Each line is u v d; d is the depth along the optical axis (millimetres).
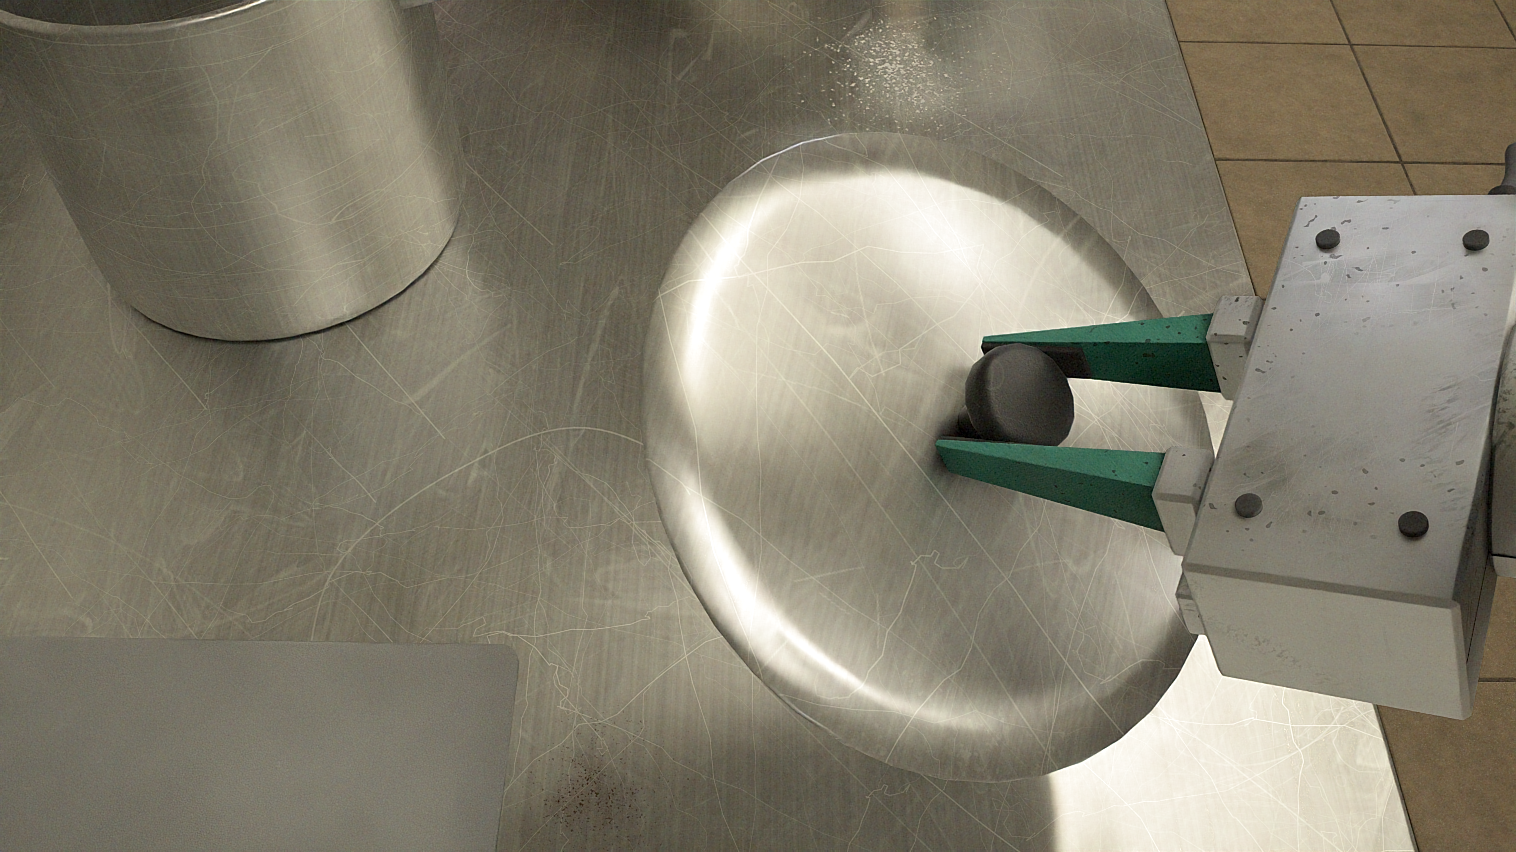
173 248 609
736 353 386
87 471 617
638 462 620
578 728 540
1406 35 2283
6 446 626
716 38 814
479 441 628
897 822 516
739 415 380
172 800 516
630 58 802
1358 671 306
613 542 594
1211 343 359
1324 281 338
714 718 542
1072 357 389
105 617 570
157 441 628
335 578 582
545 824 515
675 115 770
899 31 818
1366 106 2167
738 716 543
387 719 537
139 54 523
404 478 615
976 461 380
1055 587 403
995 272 432
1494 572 315
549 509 604
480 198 728
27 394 645
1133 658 414
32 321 674
